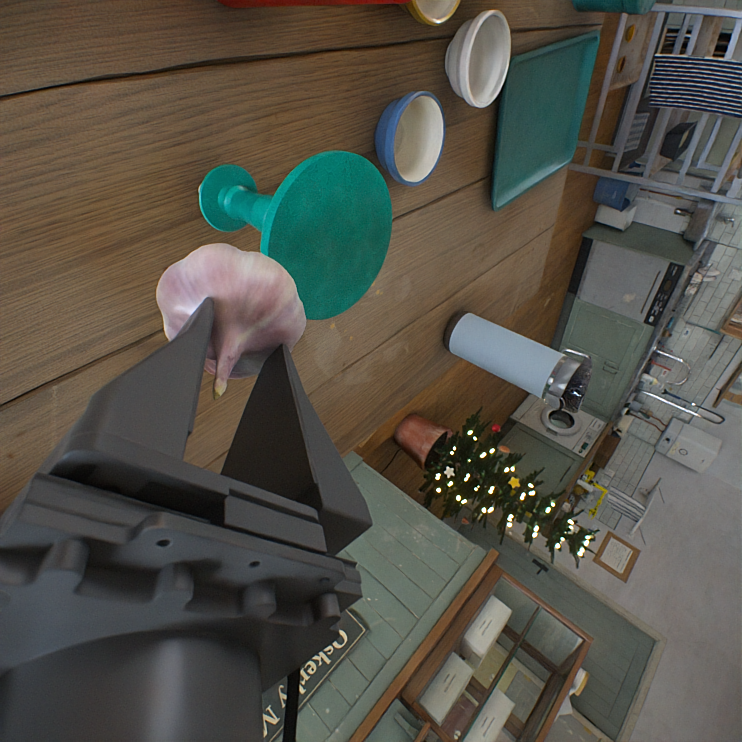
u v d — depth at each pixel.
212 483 0.091
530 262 0.939
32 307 0.287
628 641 3.500
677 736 3.015
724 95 1.466
